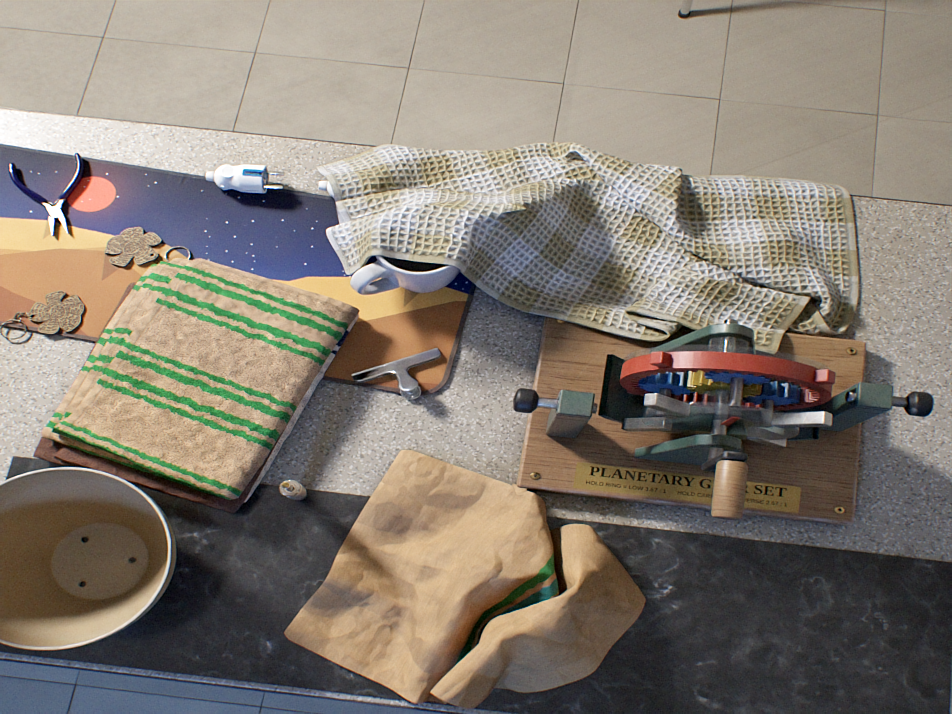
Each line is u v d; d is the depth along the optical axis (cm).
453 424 107.0
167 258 112.0
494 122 222.5
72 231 112.9
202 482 99.8
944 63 227.4
